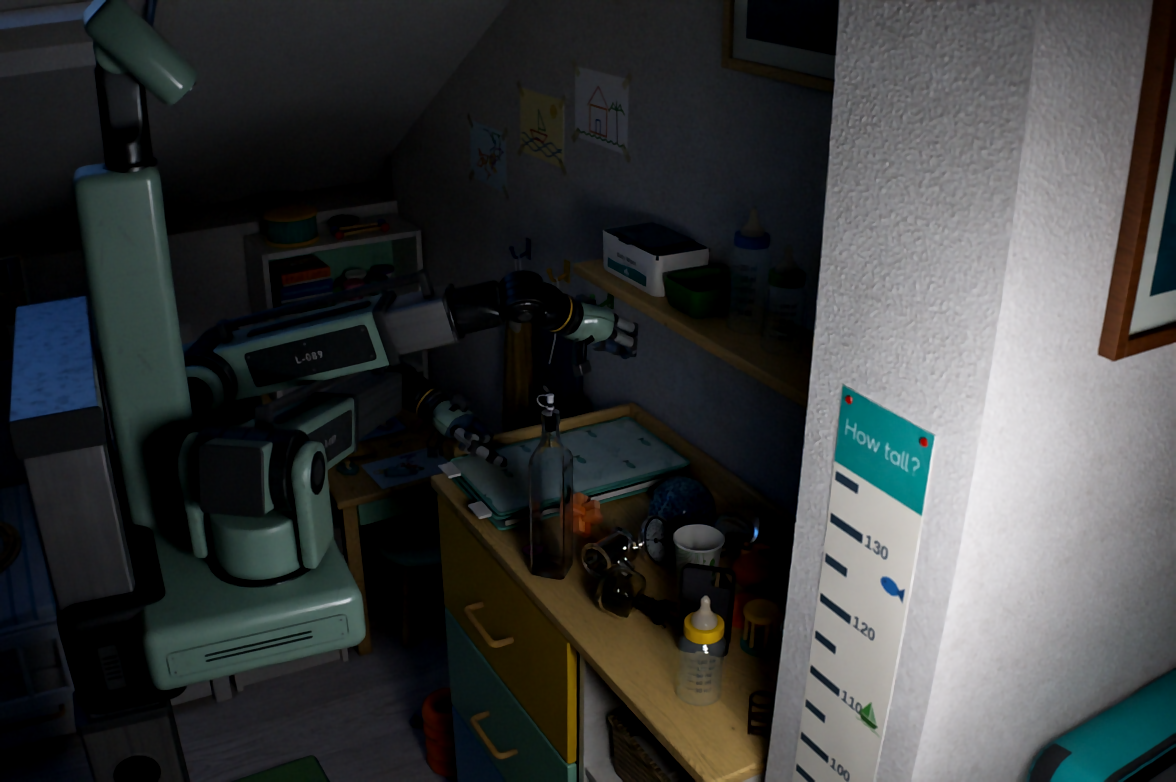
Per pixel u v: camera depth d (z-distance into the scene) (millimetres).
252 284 3168
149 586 1348
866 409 1074
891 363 1031
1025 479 1009
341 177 3445
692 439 2142
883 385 1047
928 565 1038
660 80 1984
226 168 3057
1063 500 1057
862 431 1086
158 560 1419
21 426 1193
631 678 1570
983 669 1102
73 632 1293
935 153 925
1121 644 1250
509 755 2000
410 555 2948
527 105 2468
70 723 2616
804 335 1736
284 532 1368
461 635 2152
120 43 1183
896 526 1067
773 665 1594
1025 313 917
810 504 1187
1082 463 1050
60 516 1260
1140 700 1254
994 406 942
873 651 1135
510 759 2052
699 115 1902
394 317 1574
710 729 1470
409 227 3212
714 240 1943
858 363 1073
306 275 3113
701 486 1951
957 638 1053
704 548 1750
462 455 2115
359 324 1573
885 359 1037
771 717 1487
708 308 1790
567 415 2511
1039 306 924
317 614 1352
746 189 1830
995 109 856
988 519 1002
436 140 2991
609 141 2186
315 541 1379
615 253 1966
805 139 1671
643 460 2078
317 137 3016
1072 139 868
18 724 2503
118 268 1341
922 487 1024
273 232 3036
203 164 2969
